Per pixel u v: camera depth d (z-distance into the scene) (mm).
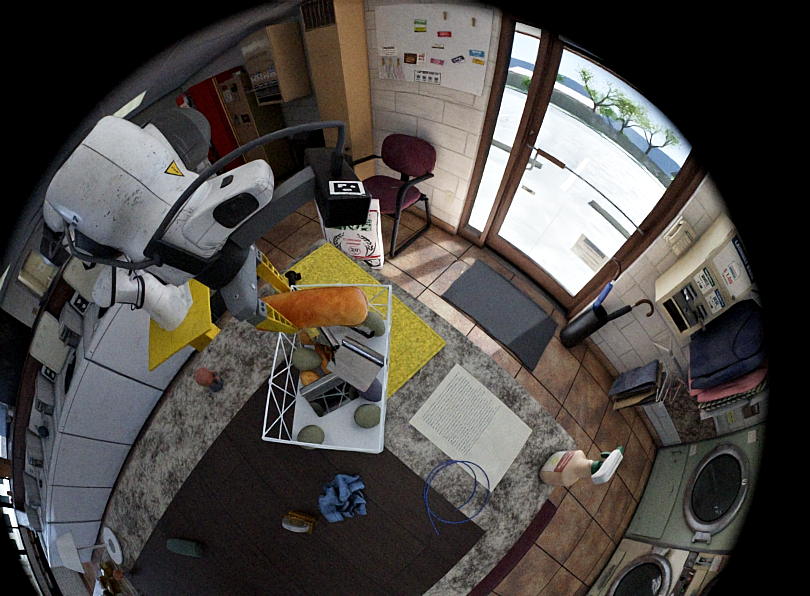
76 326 787
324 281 762
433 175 1335
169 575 520
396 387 666
